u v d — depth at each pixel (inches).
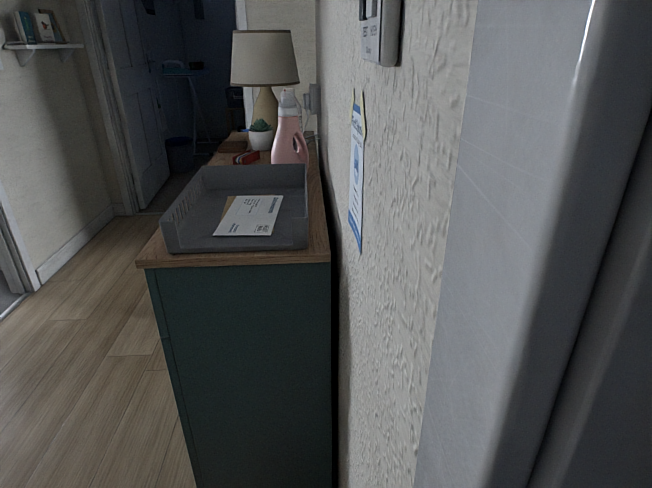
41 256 86.46
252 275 28.98
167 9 173.67
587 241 2.89
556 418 3.74
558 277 3.02
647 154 2.64
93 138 109.50
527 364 3.40
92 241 104.55
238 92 191.70
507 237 3.44
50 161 90.56
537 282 3.09
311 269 29.03
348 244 22.61
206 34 194.10
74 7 96.54
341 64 23.21
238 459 37.52
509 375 3.53
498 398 3.72
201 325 30.65
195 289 29.24
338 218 29.23
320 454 37.82
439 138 6.76
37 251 85.22
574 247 2.91
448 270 4.92
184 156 157.12
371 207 14.13
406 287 9.41
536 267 3.06
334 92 29.08
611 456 3.62
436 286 7.18
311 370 33.21
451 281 4.83
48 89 90.55
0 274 89.94
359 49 15.77
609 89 2.43
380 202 12.38
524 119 3.11
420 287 8.22
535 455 3.95
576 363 3.43
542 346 3.31
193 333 30.94
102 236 107.21
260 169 39.49
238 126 213.74
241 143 55.91
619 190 2.74
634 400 3.31
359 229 17.36
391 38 9.04
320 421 35.88
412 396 9.17
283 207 35.66
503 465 3.96
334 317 38.07
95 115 107.54
